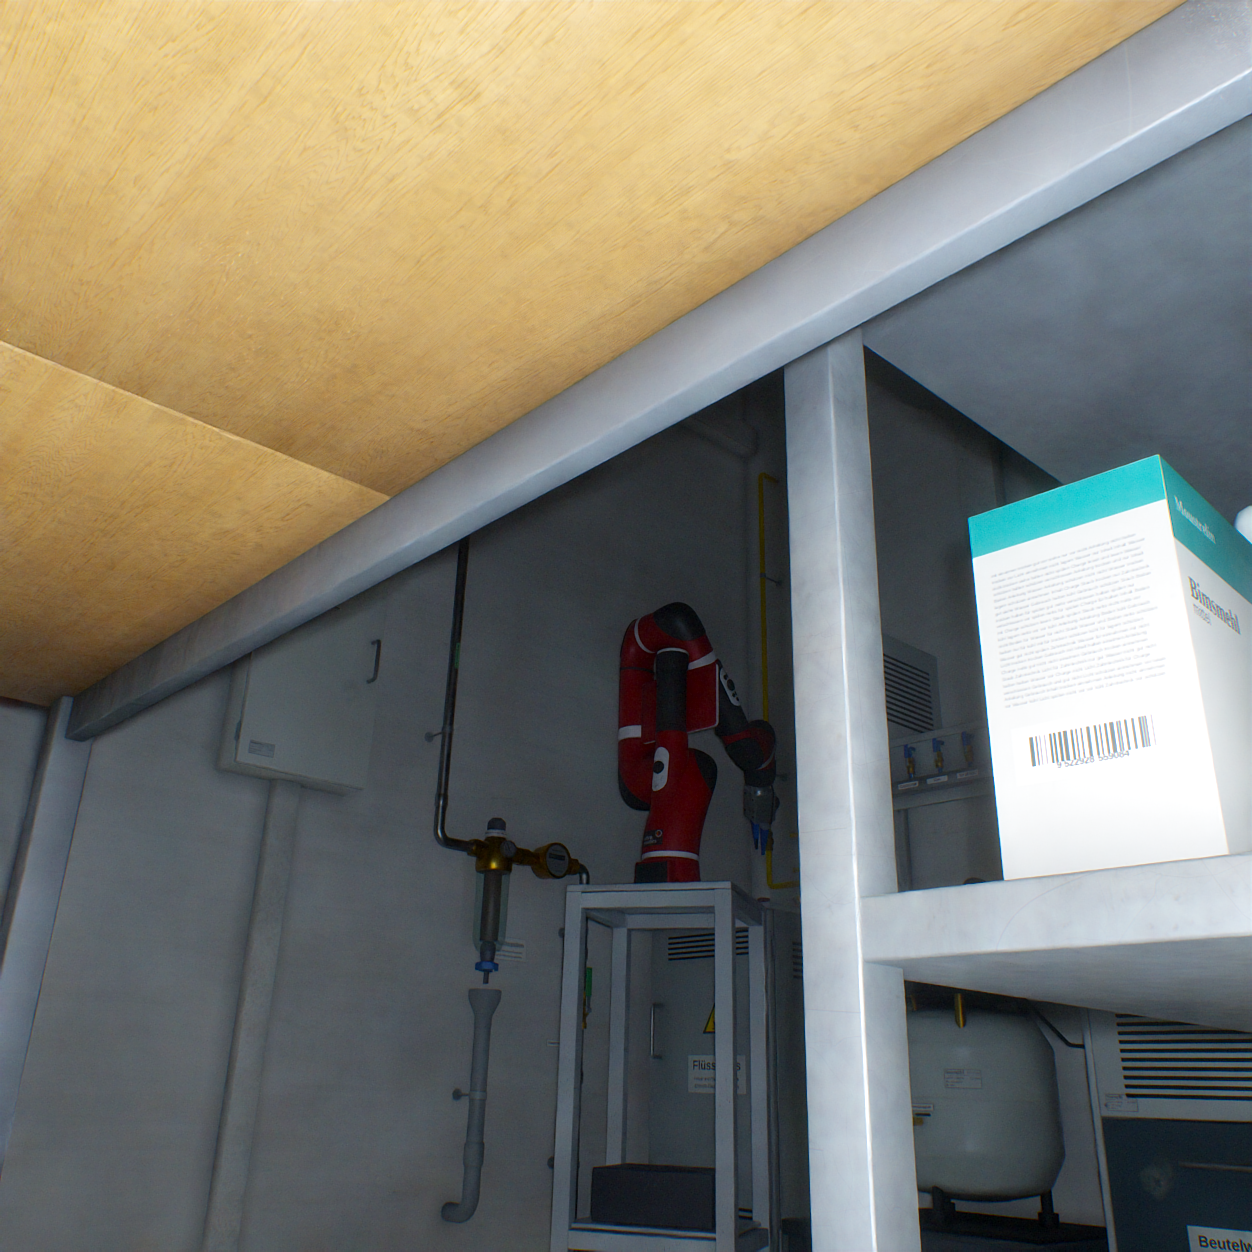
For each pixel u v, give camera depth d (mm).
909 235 473
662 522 3858
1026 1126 2480
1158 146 408
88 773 2394
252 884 2567
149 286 571
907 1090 531
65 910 2294
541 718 3268
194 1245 2288
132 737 2475
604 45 431
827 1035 535
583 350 608
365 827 2796
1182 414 822
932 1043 2571
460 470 704
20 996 1086
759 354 530
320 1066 2560
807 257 517
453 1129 2738
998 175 446
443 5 417
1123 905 453
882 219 488
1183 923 434
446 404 660
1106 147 412
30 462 740
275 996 2534
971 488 3395
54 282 571
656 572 3769
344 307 581
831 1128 520
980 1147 2458
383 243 536
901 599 3549
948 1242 2274
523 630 3311
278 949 2567
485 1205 2741
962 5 410
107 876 2365
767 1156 2552
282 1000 2542
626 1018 2782
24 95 462
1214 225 647
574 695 3377
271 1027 2510
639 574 3711
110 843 2386
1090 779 527
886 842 572
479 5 417
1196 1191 1999
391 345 609
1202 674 512
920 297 713
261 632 879
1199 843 486
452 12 420
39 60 446
